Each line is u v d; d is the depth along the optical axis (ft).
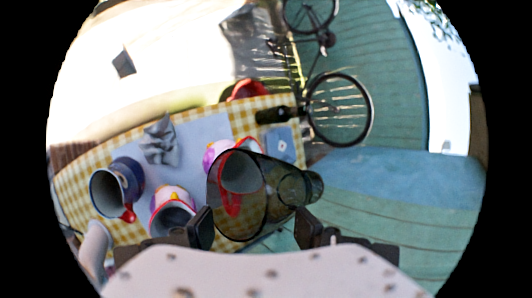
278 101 1.985
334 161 4.106
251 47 4.290
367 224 1.281
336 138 5.555
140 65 2.099
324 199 2.023
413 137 2.946
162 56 2.623
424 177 1.769
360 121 4.494
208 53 3.444
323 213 1.762
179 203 0.769
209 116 1.428
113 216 0.438
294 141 2.231
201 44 3.251
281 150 1.912
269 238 1.619
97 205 0.352
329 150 5.094
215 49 3.550
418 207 0.995
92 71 1.128
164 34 1.931
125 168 0.646
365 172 2.997
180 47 2.885
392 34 2.212
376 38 2.761
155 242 0.171
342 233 1.336
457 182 0.843
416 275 0.328
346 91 4.538
